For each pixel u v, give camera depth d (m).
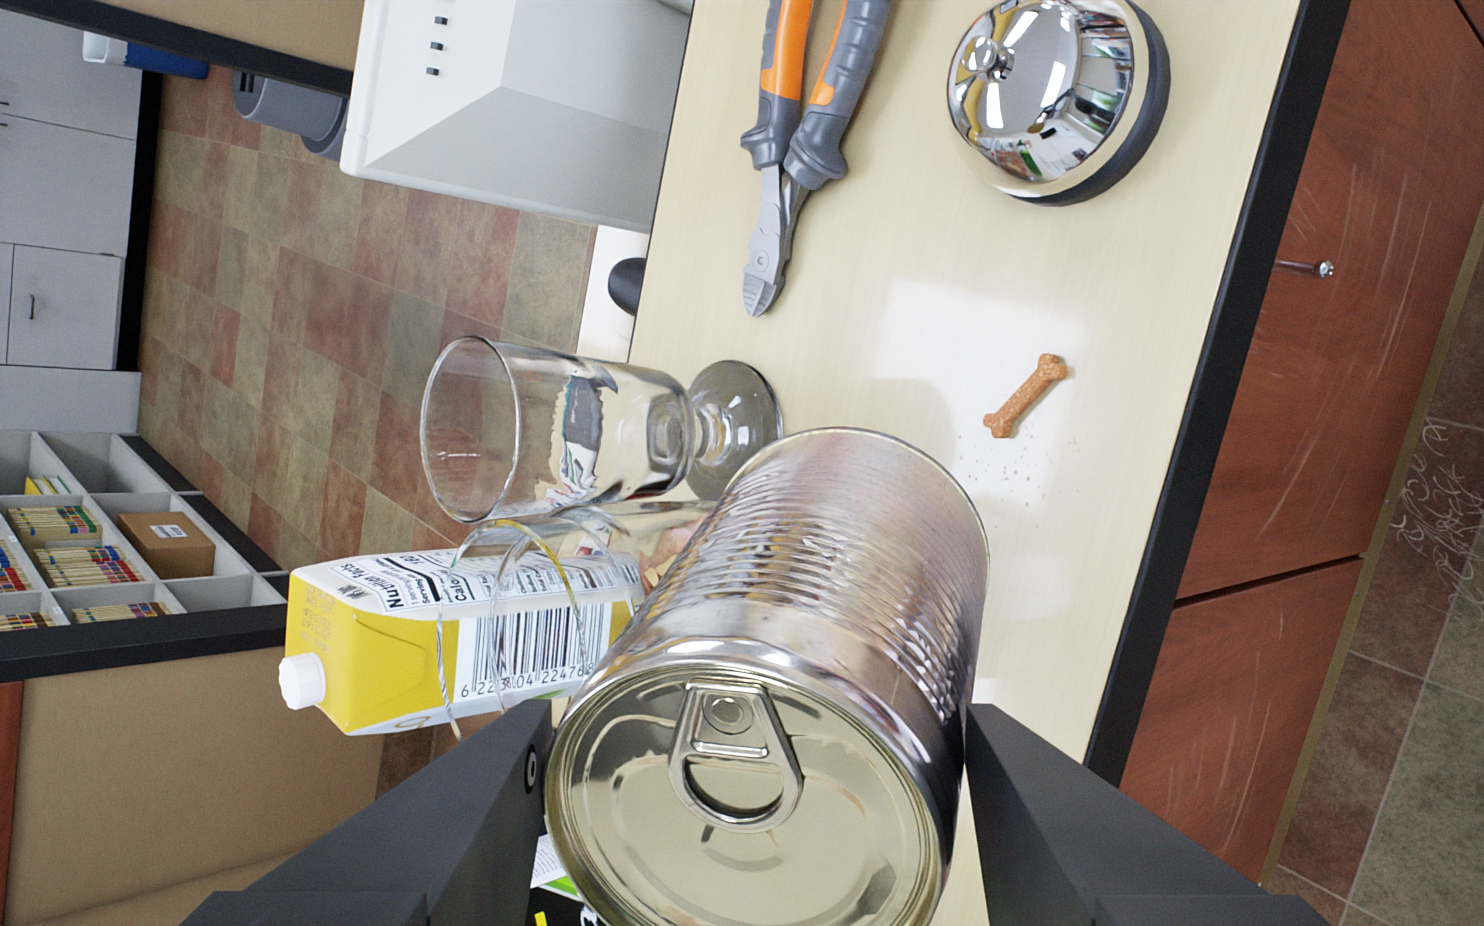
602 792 0.185
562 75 0.637
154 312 4.650
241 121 3.922
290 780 2.607
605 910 0.193
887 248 0.460
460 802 0.150
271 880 0.128
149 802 2.370
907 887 0.176
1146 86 0.367
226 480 4.009
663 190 0.566
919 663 0.185
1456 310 1.194
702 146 0.544
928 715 0.177
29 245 4.363
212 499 4.117
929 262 0.444
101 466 4.706
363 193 3.200
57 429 4.605
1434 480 1.230
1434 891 1.228
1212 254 0.361
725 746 0.174
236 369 3.941
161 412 4.572
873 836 0.174
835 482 0.231
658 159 0.720
